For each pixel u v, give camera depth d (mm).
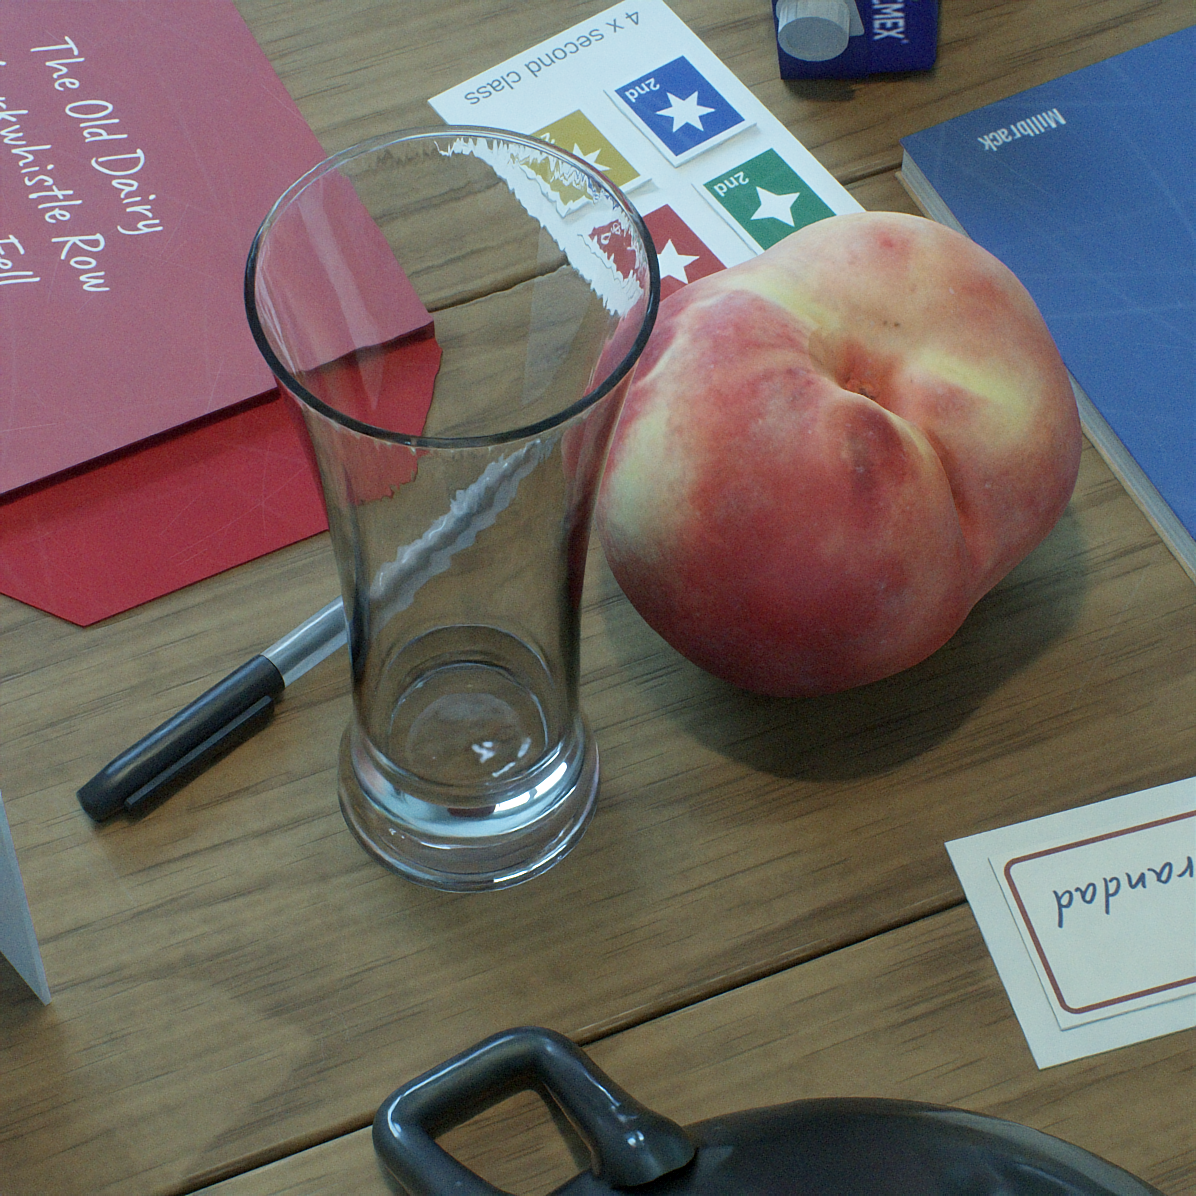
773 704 695
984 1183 599
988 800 683
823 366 648
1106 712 695
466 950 663
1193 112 767
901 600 643
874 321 654
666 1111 645
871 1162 601
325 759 686
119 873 672
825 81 787
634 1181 601
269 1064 650
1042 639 704
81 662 698
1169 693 697
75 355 734
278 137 768
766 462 635
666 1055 652
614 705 694
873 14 766
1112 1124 645
